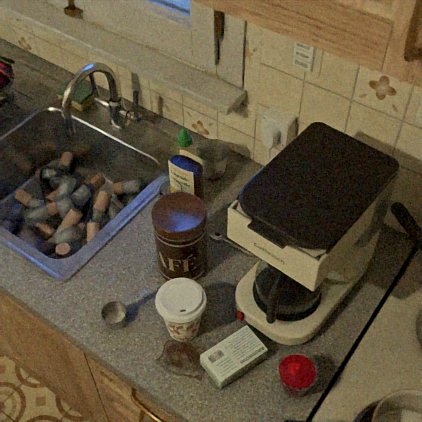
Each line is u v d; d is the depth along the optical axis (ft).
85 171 5.596
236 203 3.265
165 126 5.156
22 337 5.387
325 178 3.274
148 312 3.970
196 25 4.244
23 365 6.203
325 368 3.700
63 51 5.526
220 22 4.115
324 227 3.052
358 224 3.230
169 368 3.711
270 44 3.998
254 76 4.306
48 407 6.606
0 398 6.678
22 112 5.314
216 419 3.501
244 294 3.890
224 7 2.608
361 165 3.335
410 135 3.788
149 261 4.237
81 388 5.366
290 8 2.405
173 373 3.689
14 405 6.625
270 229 3.073
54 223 5.193
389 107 3.747
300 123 4.298
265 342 3.819
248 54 4.205
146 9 4.469
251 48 4.153
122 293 4.067
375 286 4.084
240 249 4.278
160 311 3.560
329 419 3.521
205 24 4.186
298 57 3.898
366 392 3.625
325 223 3.069
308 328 3.726
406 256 4.243
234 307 3.988
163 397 3.590
